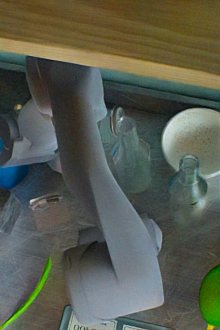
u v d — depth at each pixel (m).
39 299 0.899
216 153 0.923
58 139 0.490
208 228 0.908
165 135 0.903
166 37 0.395
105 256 0.439
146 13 0.404
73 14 0.411
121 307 0.436
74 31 0.405
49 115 0.660
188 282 0.881
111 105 1.005
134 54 0.393
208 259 0.890
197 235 0.906
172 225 0.917
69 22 0.409
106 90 0.962
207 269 0.885
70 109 0.502
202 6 0.401
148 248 0.437
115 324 0.866
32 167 0.981
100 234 0.777
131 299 0.432
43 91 0.542
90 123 0.493
